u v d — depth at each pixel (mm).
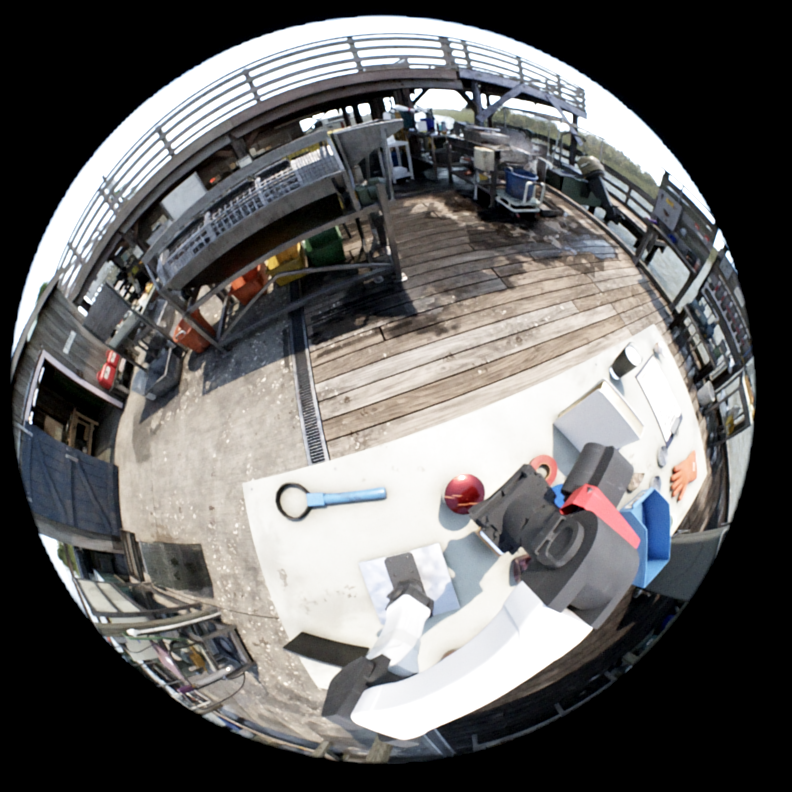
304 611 451
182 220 960
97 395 1807
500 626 89
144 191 1485
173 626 541
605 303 1554
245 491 623
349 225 2597
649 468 391
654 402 454
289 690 668
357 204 1324
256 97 1107
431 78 1380
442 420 1473
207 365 2100
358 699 70
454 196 2603
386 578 464
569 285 1698
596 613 53
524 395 590
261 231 1326
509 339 1599
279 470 1529
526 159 1600
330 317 1969
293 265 2118
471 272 1927
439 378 1583
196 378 2071
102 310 1128
